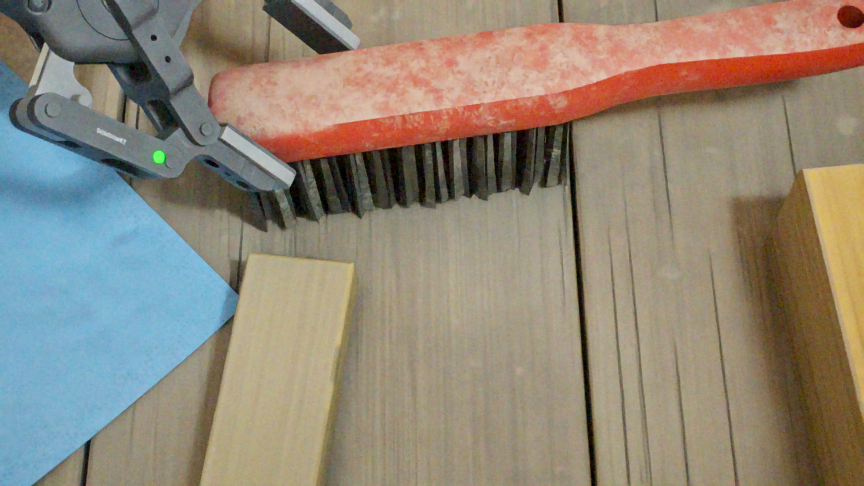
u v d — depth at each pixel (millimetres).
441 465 509
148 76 459
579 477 504
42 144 572
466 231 554
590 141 571
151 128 583
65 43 425
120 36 437
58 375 528
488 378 524
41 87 426
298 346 510
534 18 601
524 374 524
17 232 550
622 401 517
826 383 476
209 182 570
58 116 422
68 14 425
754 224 550
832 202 475
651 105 578
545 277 543
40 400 523
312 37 504
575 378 523
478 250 550
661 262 544
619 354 526
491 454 510
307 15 487
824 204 475
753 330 529
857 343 451
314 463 489
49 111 418
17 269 542
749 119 573
